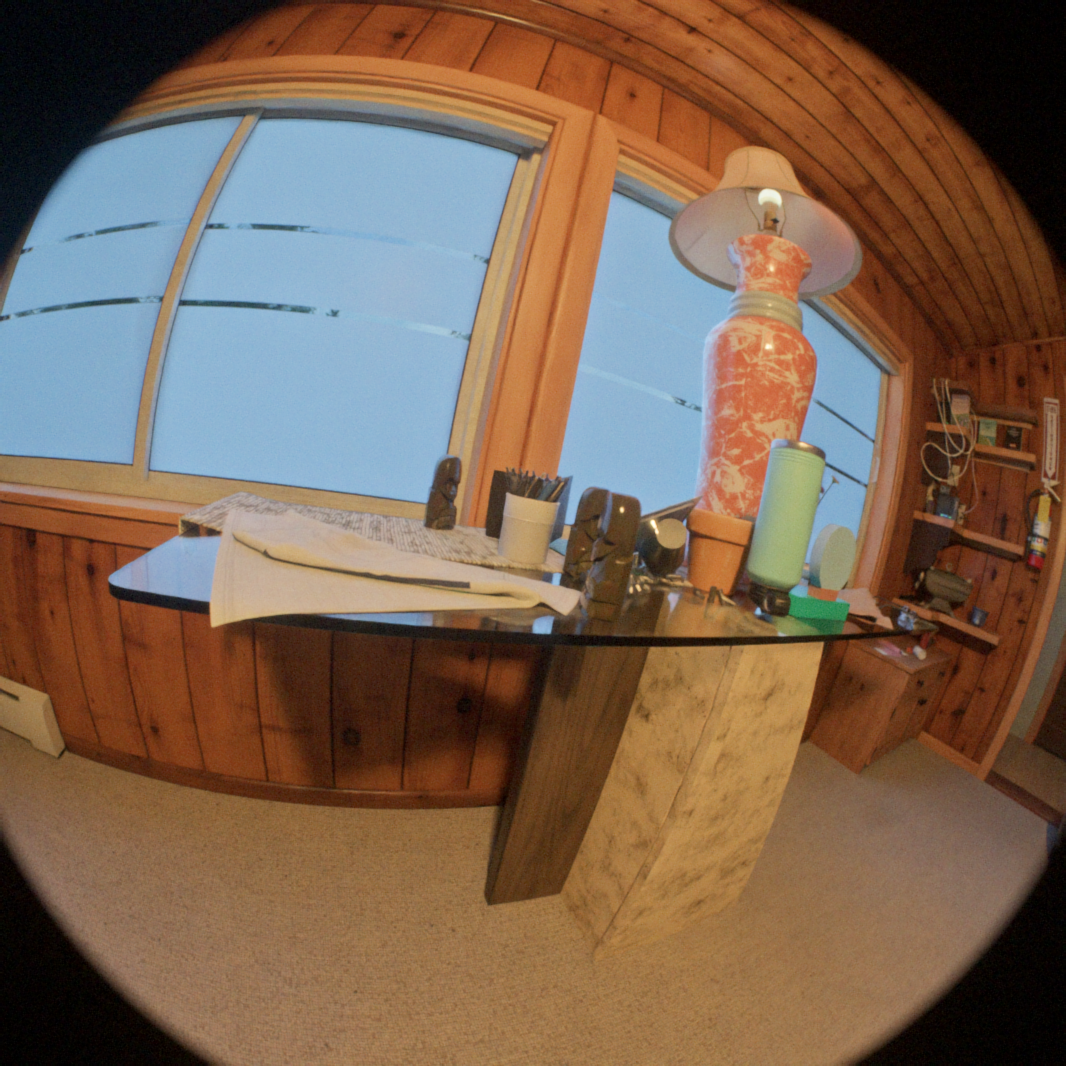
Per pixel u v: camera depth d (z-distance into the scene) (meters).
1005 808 0.879
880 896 0.695
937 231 0.828
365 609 0.342
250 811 0.803
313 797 0.903
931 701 1.566
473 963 0.588
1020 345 1.049
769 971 0.550
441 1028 0.422
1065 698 1.198
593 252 0.818
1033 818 0.717
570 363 0.868
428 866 0.827
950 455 1.378
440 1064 0.341
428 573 0.456
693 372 1.144
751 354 0.746
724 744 0.540
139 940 0.317
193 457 0.776
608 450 1.114
